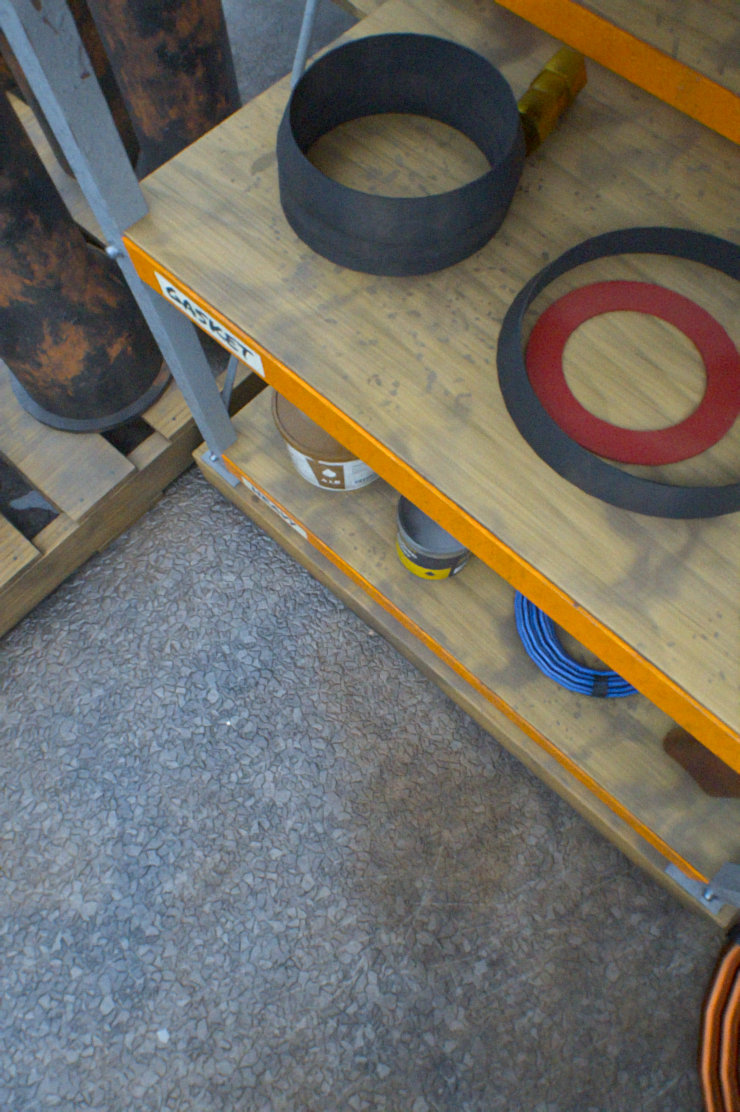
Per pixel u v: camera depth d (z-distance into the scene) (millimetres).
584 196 564
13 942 874
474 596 863
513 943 873
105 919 882
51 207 733
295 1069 828
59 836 916
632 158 577
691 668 432
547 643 830
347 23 1453
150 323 686
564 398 495
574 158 578
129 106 824
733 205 560
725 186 567
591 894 892
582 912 885
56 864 904
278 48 1428
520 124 506
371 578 871
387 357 511
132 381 957
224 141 585
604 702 818
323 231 517
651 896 891
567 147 582
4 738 959
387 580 870
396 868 903
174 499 1082
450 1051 834
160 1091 821
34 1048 836
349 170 573
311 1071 827
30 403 988
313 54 1422
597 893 892
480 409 496
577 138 585
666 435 485
